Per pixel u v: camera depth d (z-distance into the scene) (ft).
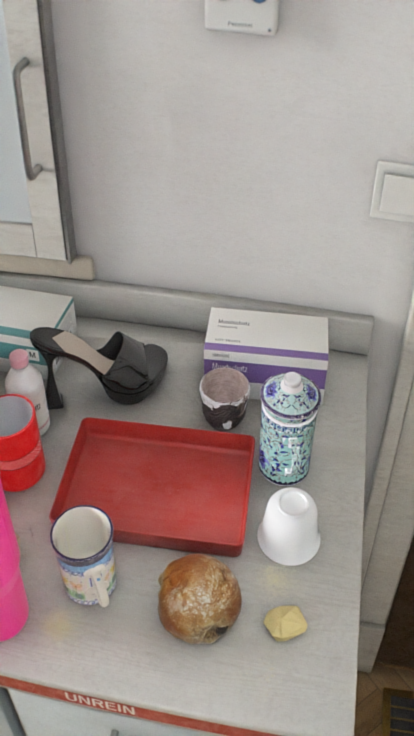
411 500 4.478
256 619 2.725
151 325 4.054
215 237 3.615
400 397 3.933
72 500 3.099
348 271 3.594
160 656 2.611
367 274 3.583
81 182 3.546
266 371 3.441
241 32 2.861
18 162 3.470
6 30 3.008
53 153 3.378
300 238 3.527
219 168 3.367
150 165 3.421
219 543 2.844
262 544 2.937
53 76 3.149
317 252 3.559
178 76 3.110
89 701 2.552
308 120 3.133
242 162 3.325
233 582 2.666
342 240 3.489
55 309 3.661
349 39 2.867
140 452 3.299
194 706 2.481
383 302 3.669
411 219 3.324
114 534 2.904
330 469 3.255
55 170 3.437
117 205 3.597
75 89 3.230
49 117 3.259
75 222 3.705
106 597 2.575
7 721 3.028
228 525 3.022
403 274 3.542
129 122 3.294
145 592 2.799
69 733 2.957
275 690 2.526
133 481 3.179
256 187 3.395
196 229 3.605
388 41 2.839
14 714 3.219
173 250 3.710
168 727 2.718
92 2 2.951
